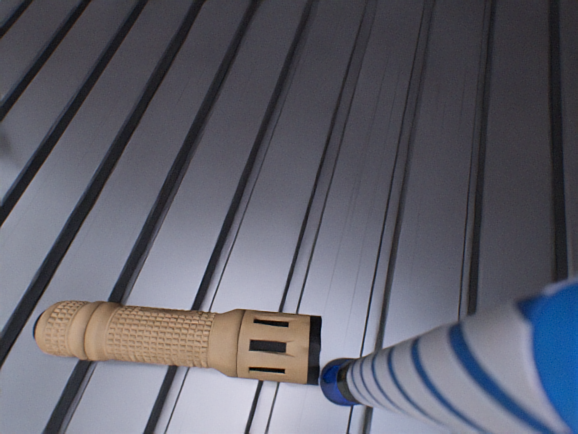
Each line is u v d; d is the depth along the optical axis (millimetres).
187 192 235
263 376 168
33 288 214
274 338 166
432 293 204
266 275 211
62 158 249
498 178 234
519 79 269
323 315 201
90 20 306
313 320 174
